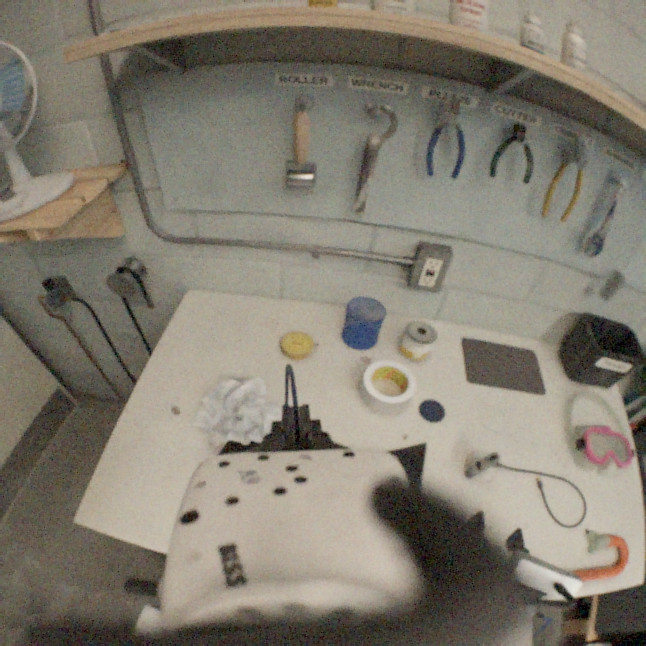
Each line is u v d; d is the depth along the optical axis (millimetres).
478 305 785
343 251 742
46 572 1282
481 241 623
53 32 374
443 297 798
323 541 106
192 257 877
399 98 437
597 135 336
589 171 404
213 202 703
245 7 349
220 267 885
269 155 586
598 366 638
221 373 790
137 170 662
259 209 698
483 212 569
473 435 662
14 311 1288
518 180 487
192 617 81
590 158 382
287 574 94
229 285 935
